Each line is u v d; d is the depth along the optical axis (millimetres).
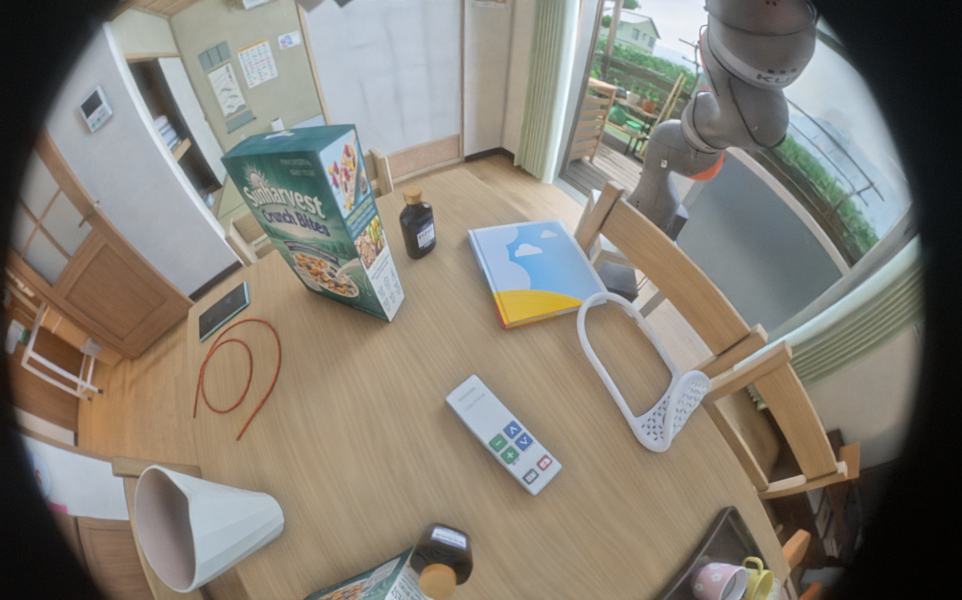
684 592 160
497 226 514
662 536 231
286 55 1977
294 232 286
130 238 712
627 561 221
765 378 295
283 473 288
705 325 367
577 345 403
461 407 335
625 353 394
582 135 1793
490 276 450
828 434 413
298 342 401
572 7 740
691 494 258
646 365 381
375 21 850
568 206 1764
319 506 270
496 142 2059
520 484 299
